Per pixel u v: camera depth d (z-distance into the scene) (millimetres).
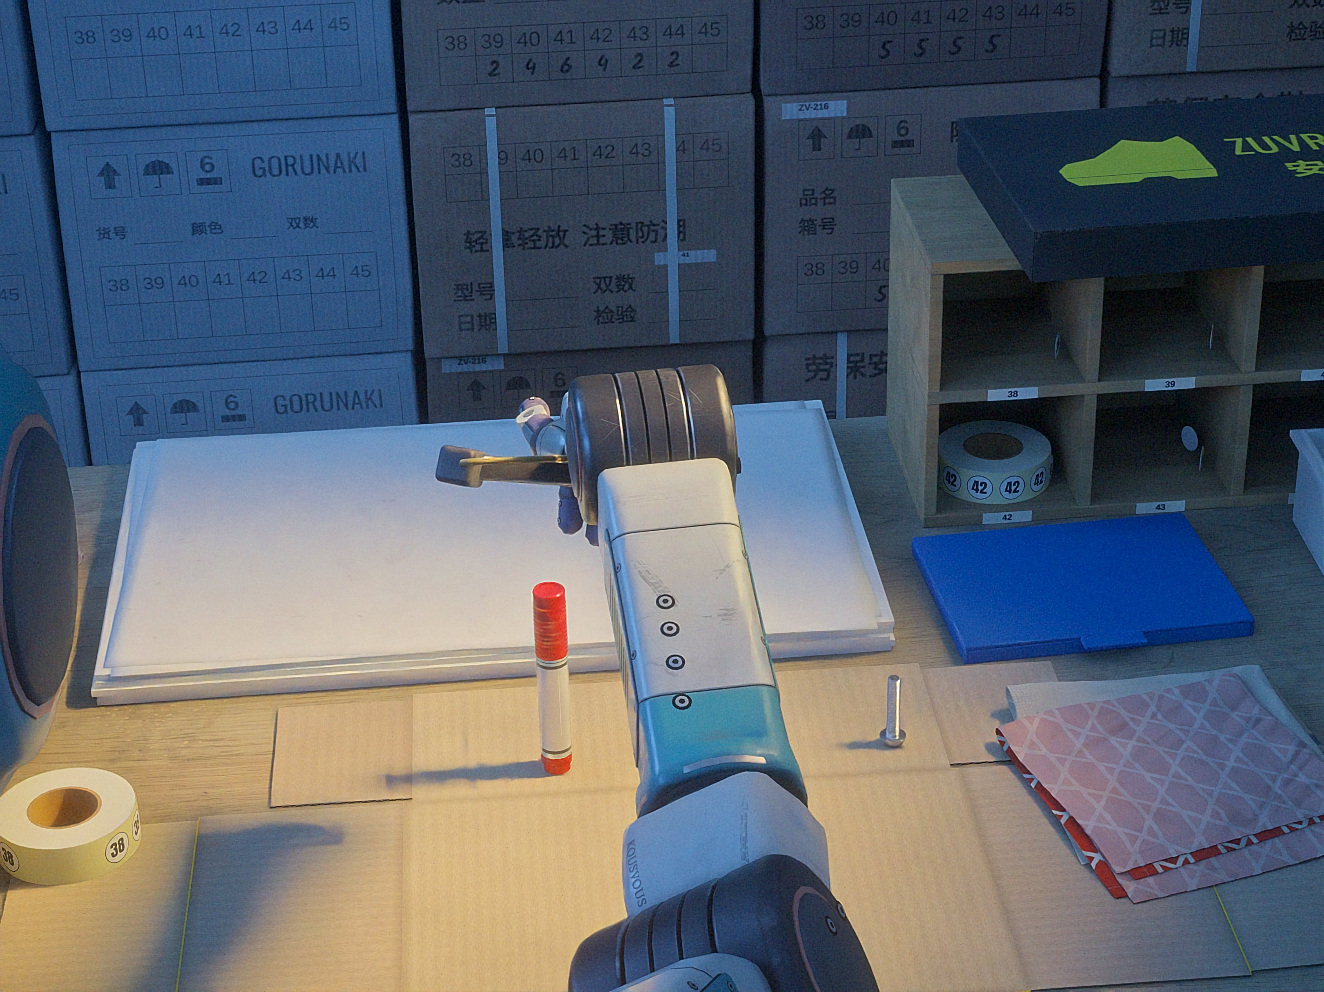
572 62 3060
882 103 3110
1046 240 1669
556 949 1407
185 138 3065
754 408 1923
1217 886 1443
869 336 3271
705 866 1027
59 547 657
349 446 1883
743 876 979
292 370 3219
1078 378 1772
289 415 3246
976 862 1467
